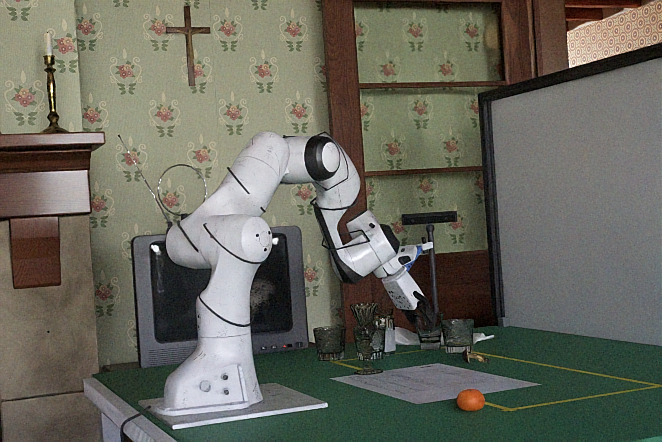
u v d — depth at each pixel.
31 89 2.959
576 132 2.701
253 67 3.720
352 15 3.685
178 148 3.607
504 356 2.442
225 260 1.936
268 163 2.079
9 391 2.893
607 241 2.607
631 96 2.484
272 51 3.750
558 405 1.798
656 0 6.603
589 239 2.677
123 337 3.517
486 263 3.851
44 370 2.931
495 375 2.168
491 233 3.083
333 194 2.326
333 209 2.352
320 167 2.152
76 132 2.775
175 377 1.949
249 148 2.101
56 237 2.907
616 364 2.209
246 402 1.938
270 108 3.741
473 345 2.681
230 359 1.957
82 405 2.968
